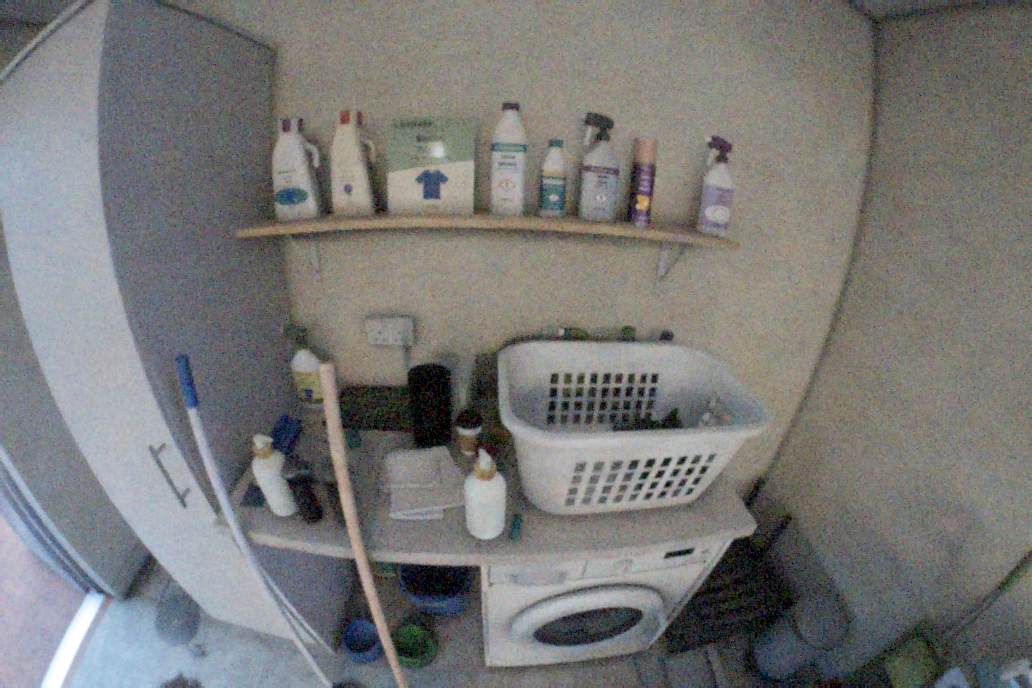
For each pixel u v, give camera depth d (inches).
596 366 36.19
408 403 42.17
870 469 36.98
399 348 43.60
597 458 24.63
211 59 18.41
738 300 43.65
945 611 18.52
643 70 30.88
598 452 24.24
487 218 29.37
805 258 41.33
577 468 33.97
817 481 47.26
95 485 35.04
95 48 7.83
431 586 54.00
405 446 35.56
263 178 31.29
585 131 33.90
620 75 31.16
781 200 37.68
